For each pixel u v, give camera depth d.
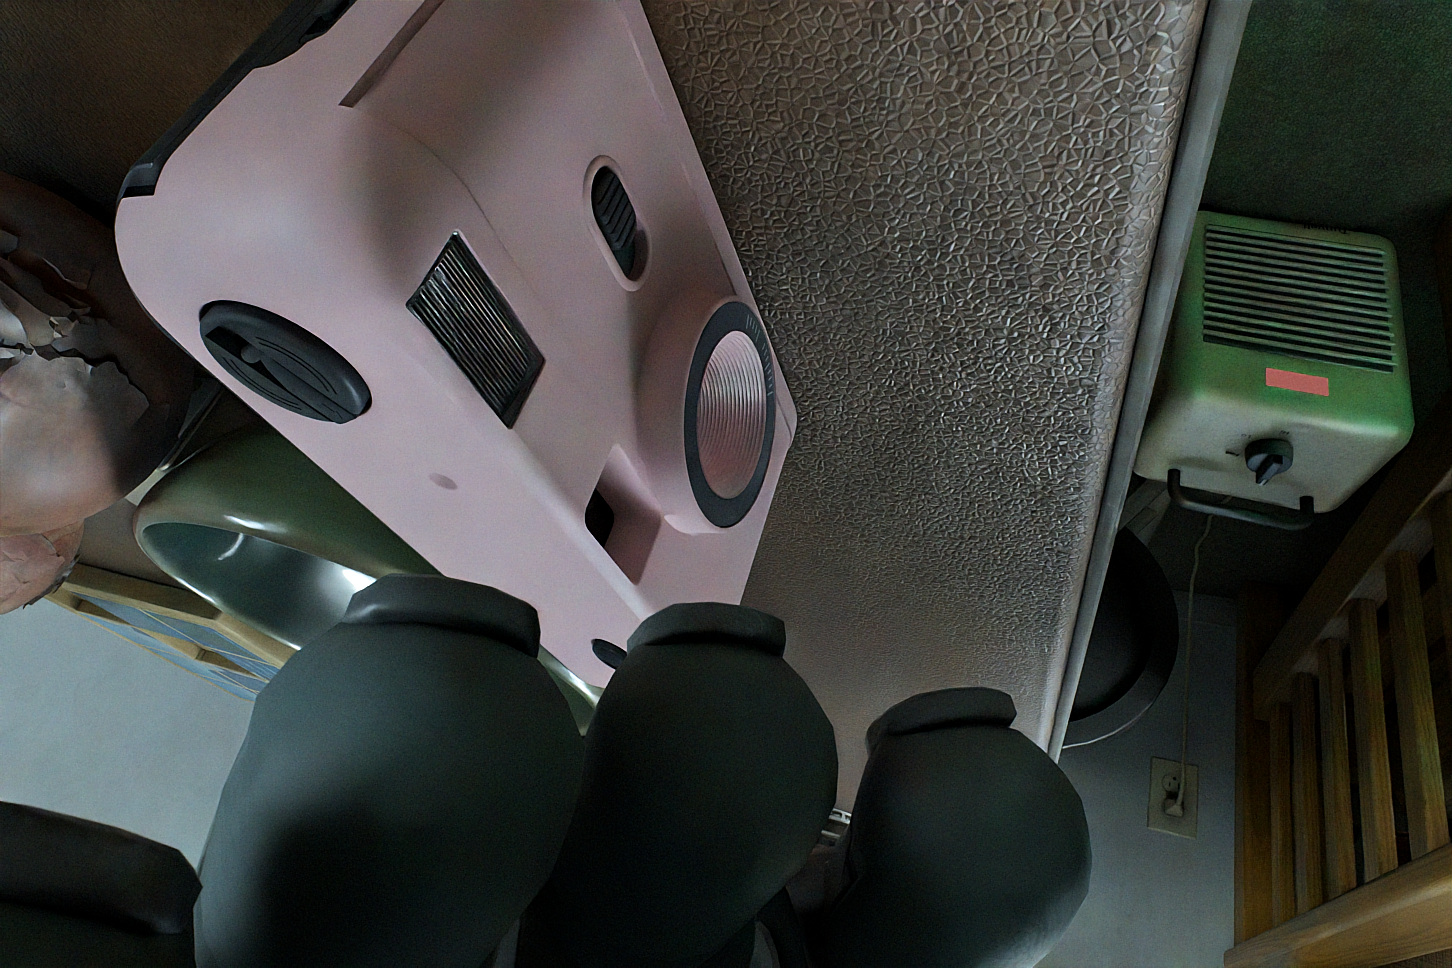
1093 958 1.282
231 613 0.237
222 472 0.171
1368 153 0.809
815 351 0.158
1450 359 0.778
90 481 0.173
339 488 0.168
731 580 0.152
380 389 0.090
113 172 0.175
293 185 0.076
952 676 0.270
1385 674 1.069
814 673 0.305
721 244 0.136
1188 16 0.094
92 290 0.169
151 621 0.546
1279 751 1.219
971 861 0.052
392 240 0.077
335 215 0.076
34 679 0.742
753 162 0.127
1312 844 1.056
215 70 0.143
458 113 0.085
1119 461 0.164
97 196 0.185
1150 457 0.852
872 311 0.145
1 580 0.319
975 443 0.167
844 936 0.059
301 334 0.084
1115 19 0.096
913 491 0.188
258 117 0.083
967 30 0.101
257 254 0.078
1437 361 0.980
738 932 0.064
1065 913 0.054
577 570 0.117
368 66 0.082
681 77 0.118
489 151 0.088
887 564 0.220
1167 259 0.123
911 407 0.164
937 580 0.219
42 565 0.329
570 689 0.244
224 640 0.526
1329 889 0.964
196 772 0.898
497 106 0.089
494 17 0.091
